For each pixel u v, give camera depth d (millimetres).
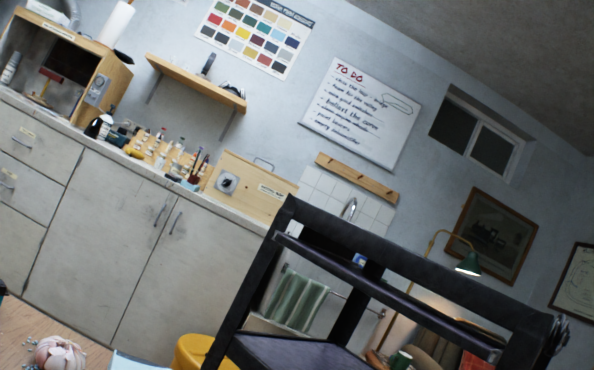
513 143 2791
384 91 2517
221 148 2417
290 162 2466
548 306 2438
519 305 676
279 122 2454
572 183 2709
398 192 2547
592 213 2442
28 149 1703
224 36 2402
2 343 408
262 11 2426
